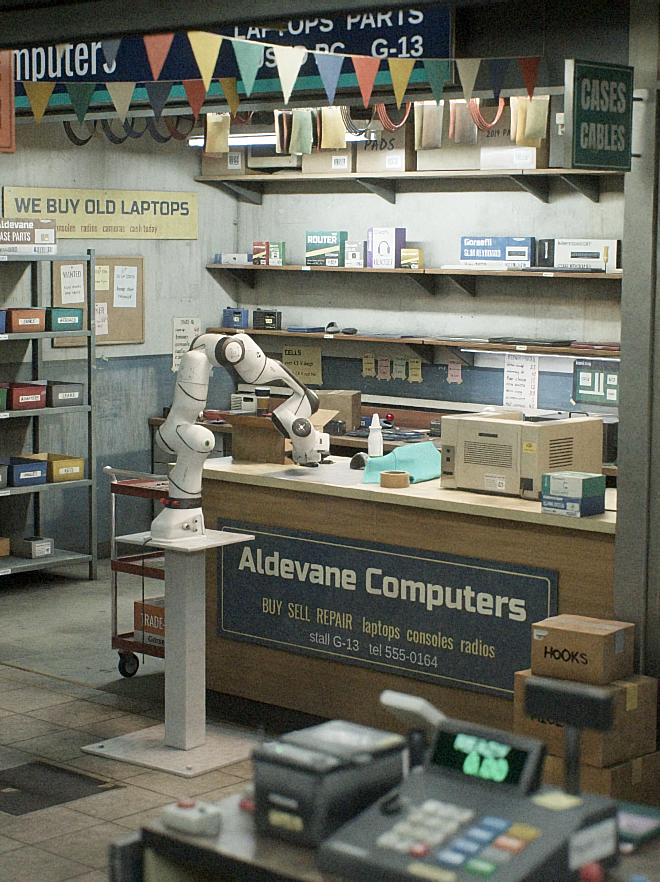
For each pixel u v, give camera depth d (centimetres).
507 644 589.9
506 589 588.5
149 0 342.3
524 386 937.7
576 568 570.5
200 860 260.3
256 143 910.2
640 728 537.0
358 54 599.0
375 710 631.7
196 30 336.0
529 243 921.1
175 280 1035.4
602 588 564.6
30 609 873.1
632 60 537.1
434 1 298.4
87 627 834.5
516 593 585.9
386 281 994.7
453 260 962.7
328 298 1024.1
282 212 1042.7
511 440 605.9
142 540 623.2
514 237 927.5
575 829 242.1
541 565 579.5
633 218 540.6
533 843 240.5
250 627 668.6
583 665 534.6
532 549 581.4
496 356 948.6
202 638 635.5
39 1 359.1
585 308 909.4
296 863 252.8
